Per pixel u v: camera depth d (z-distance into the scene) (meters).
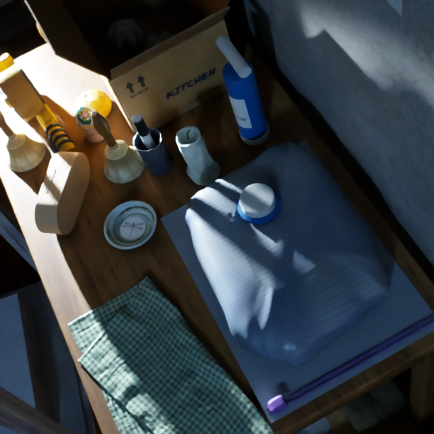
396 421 1.572
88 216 1.321
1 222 1.686
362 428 1.541
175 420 1.096
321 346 1.059
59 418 1.766
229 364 1.125
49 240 1.312
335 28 1.031
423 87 0.856
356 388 1.066
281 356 1.051
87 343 1.192
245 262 1.100
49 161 1.406
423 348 1.076
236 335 1.081
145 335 1.176
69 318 1.223
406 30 0.821
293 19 1.192
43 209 1.257
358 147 1.218
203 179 1.292
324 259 1.079
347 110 1.171
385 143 1.082
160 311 1.188
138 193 1.324
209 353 1.129
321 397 1.070
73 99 1.476
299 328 1.039
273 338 1.043
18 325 1.803
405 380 1.613
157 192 1.317
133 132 1.400
